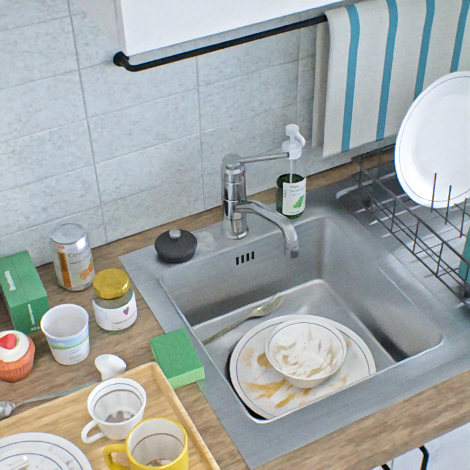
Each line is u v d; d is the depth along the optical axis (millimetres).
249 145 1578
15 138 1338
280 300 1658
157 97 1417
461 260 1425
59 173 1414
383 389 1281
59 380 1311
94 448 1205
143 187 1517
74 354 1317
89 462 1187
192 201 1593
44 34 1256
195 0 967
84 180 1446
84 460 1163
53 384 1305
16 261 1419
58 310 1336
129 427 1179
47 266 1514
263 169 1631
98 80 1345
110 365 1293
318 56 1500
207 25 994
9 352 1272
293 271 1653
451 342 1351
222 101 1487
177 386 1290
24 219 1435
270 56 1479
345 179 1690
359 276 1558
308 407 1258
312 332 1522
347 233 1565
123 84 1371
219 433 1228
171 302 1437
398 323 1481
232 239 1553
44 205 1438
